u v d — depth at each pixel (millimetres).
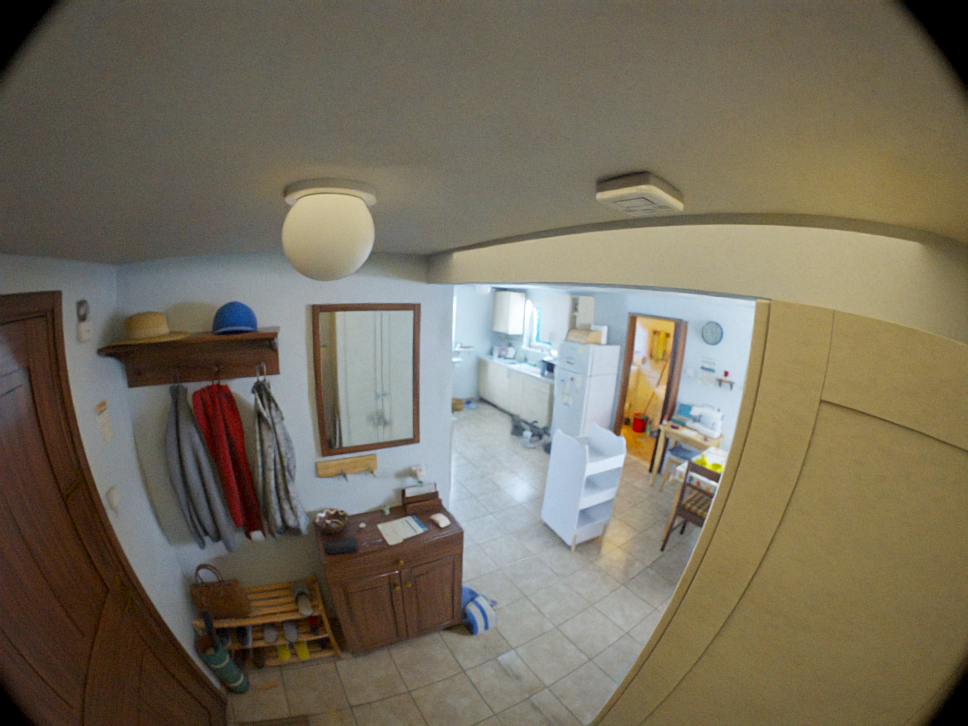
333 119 270
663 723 306
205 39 99
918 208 123
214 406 1116
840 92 83
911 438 120
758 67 113
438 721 1165
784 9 51
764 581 239
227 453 1160
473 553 2558
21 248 229
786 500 230
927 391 106
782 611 211
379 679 1384
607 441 2703
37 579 213
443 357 1723
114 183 243
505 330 6069
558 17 130
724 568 283
